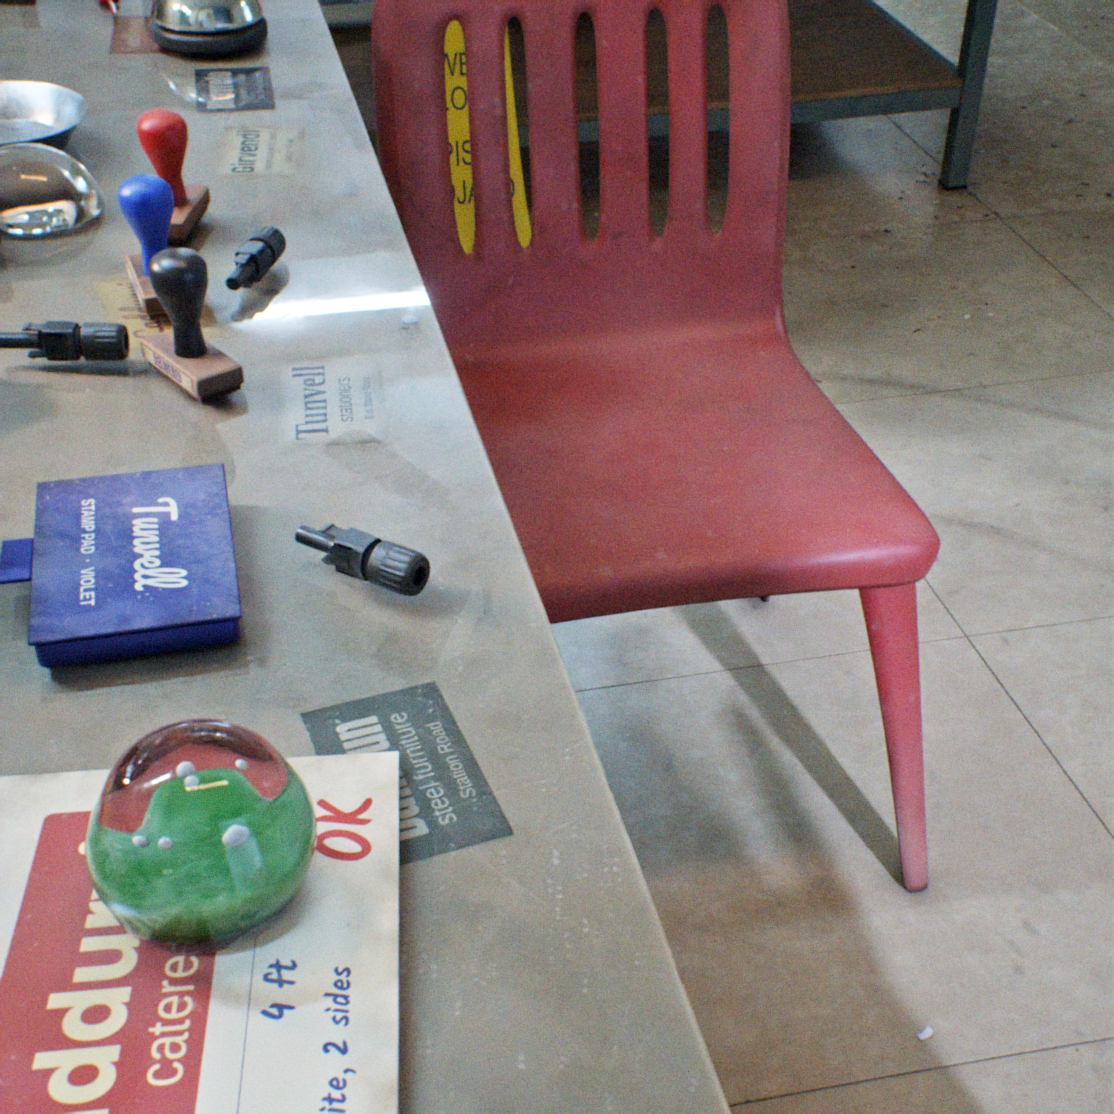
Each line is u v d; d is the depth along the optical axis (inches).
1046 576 85.96
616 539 58.25
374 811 22.29
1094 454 96.01
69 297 35.70
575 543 57.95
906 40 131.11
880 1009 62.69
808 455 62.80
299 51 49.24
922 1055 61.02
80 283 36.27
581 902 21.30
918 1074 60.35
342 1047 19.12
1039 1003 63.08
